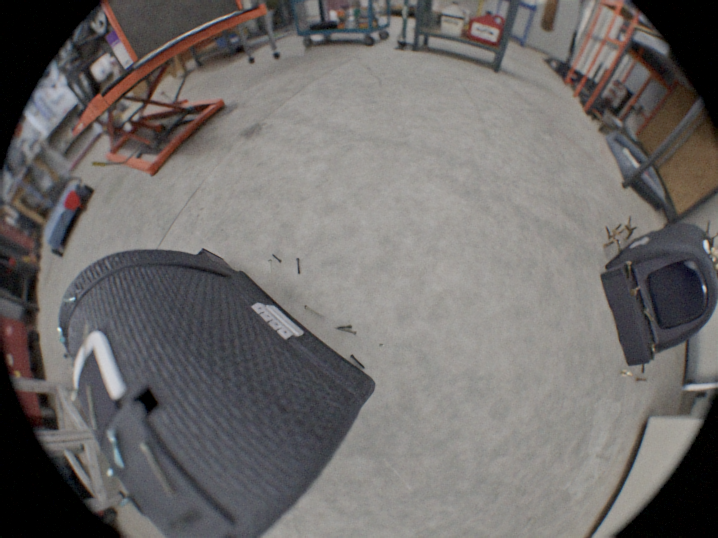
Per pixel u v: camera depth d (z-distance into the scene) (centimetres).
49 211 109.6
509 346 41.1
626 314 34.4
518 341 41.3
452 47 125.9
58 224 53.4
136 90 189.4
